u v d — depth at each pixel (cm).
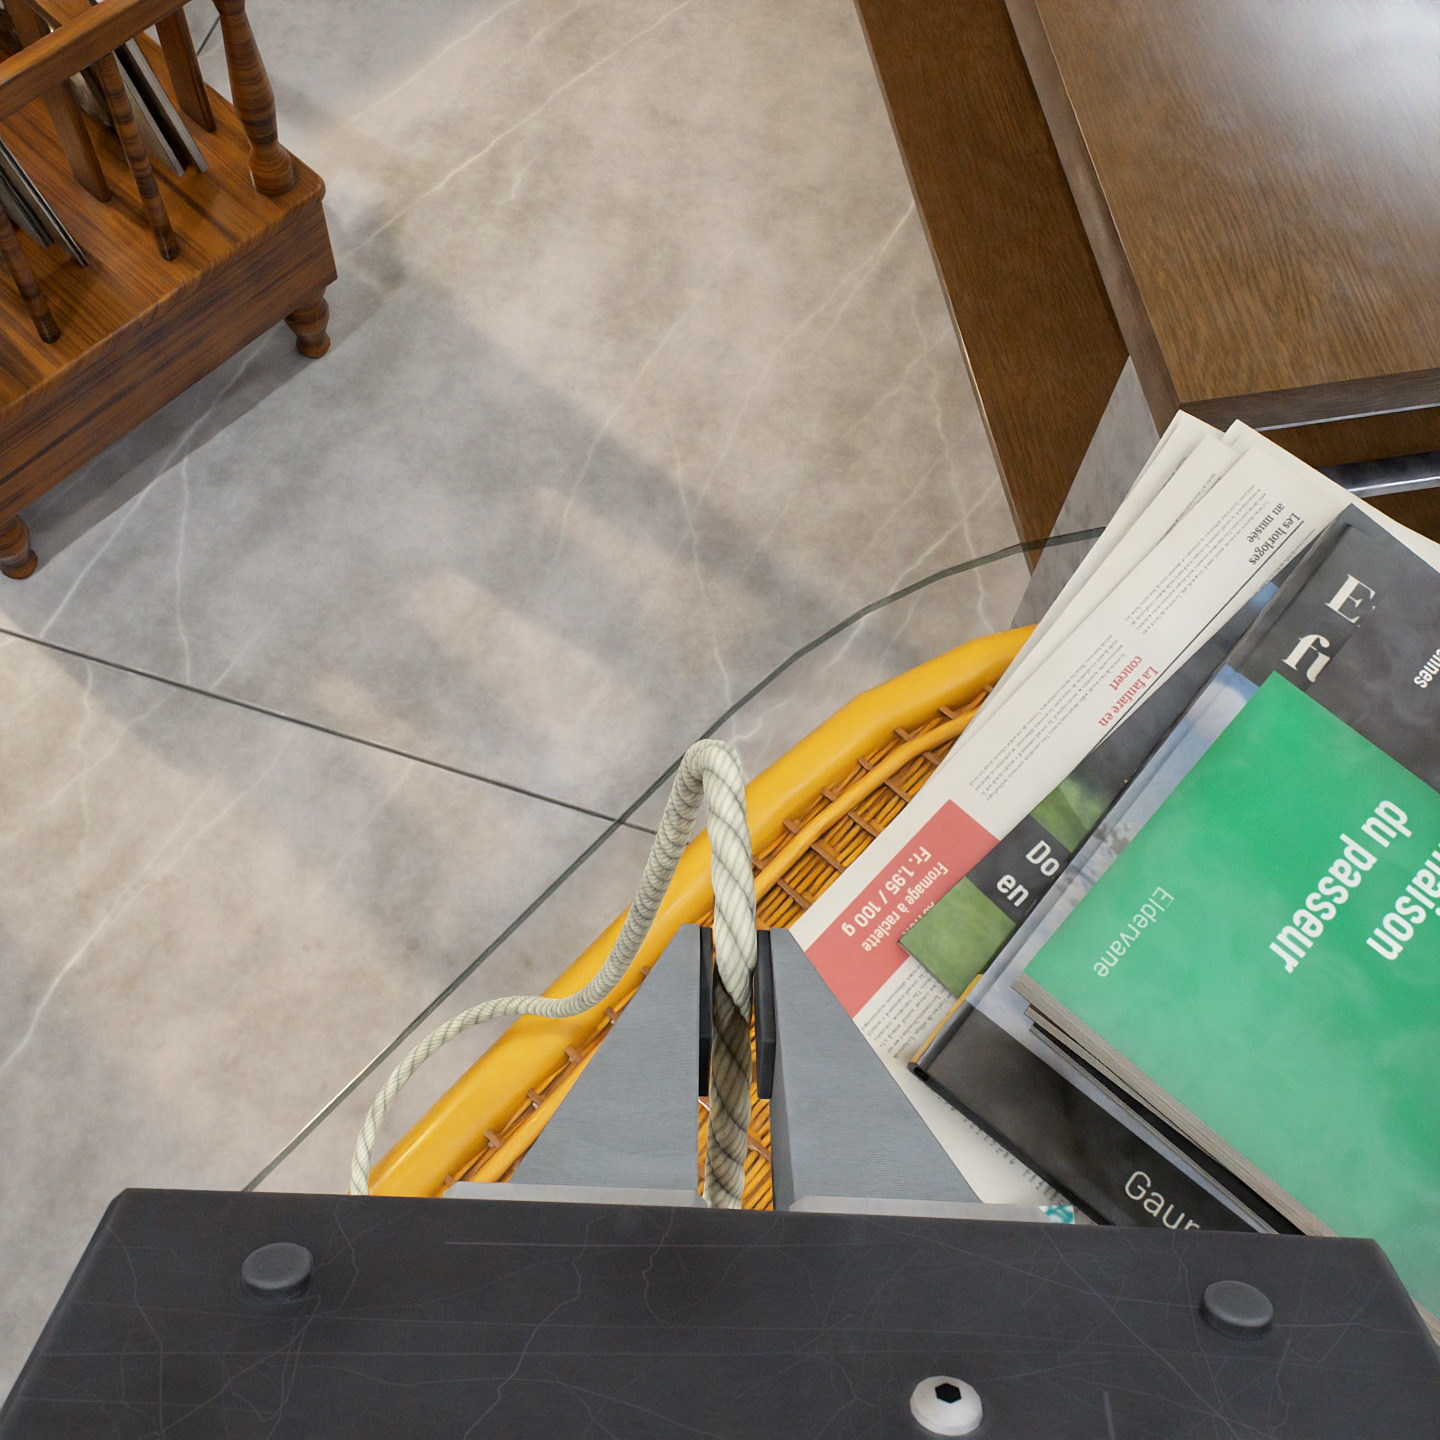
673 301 147.6
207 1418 14.1
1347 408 96.1
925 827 71.5
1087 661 75.5
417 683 130.4
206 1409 14.2
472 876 124.2
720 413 143.0
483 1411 14.4
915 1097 66.7
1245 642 74.4
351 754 127.5
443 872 124.1
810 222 152.4
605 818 127.0
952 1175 20.3
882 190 154.6
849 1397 14.8
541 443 140.4
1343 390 94.3
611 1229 16.6
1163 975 60.3
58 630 130.0
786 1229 16.7
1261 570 78.1
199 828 124.2
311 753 127.3
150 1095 116.0
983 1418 14.6
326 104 153.8
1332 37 104.3
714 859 26.8
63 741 126.3
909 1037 67.7
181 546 133.9
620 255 149.2
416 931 122.1
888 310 148.9
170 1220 16.3
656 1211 16.9
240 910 121.8
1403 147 100.9
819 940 69.1
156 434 138.0
